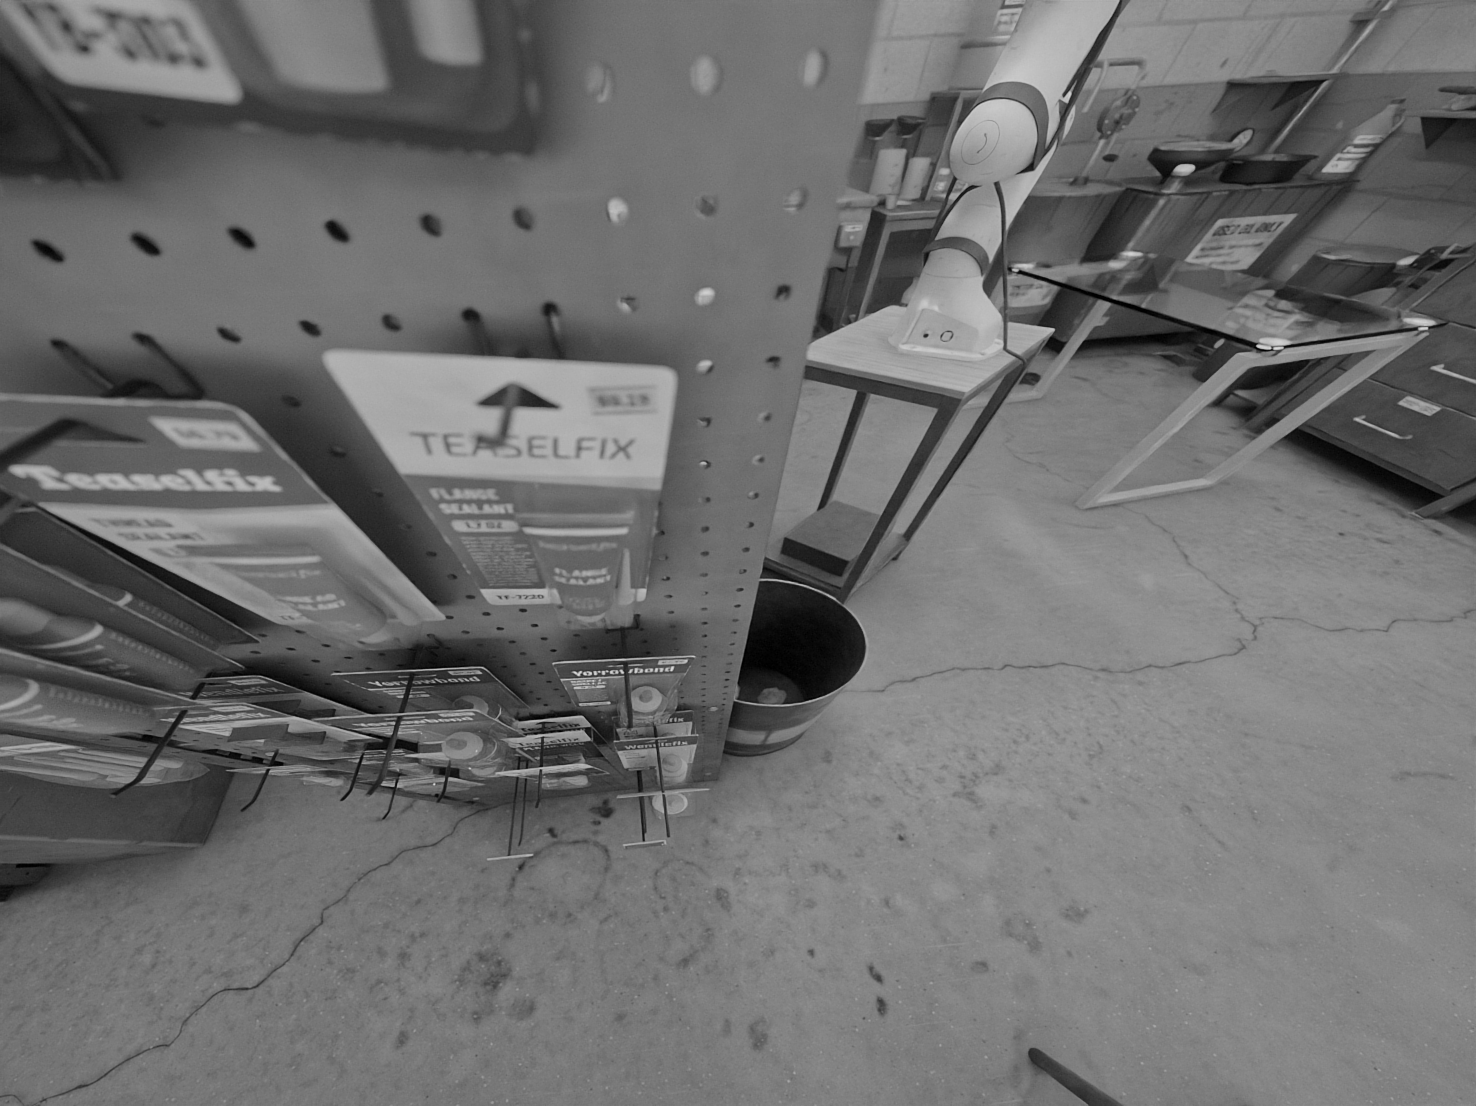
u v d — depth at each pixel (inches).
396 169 4.52
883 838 44.53
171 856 46.10
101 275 5.04
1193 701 52.59
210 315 5.48
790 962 38.60
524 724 21.15
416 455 6.20
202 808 47.22
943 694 54.47
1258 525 71.47
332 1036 36.71
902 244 107.24
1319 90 87.76
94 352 5.72
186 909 42.98
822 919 40.47
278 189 4.56
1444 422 67.15
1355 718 50.49
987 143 25.29
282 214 4.73
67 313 5.32
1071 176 98.88
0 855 37.45
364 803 48.79
